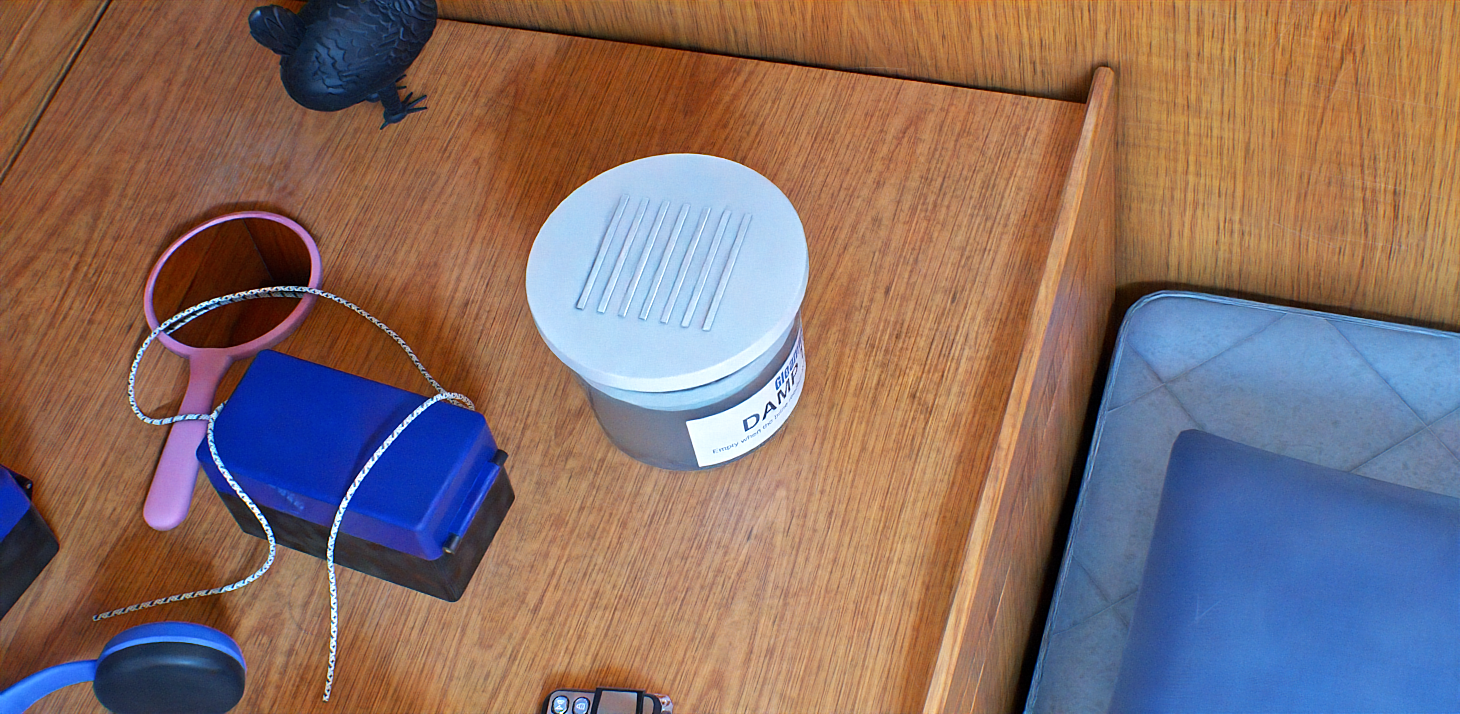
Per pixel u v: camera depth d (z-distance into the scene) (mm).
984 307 1327
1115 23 1352
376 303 1391
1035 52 1394
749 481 1278
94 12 1577
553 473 1299
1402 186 1394
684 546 1259
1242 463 1332
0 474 1247
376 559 1247
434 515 1197
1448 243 1424
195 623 1272
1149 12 1336
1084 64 1390
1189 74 1369
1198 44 1346
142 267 1435
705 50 1486
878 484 1265
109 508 1327
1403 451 1421
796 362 1267
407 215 1430
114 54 1554
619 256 1233
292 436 1235
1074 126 1399
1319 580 1238
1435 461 1413
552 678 1221
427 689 1227
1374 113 1348
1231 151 1415
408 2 1412
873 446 1281
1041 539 1393
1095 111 1358
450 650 1239
